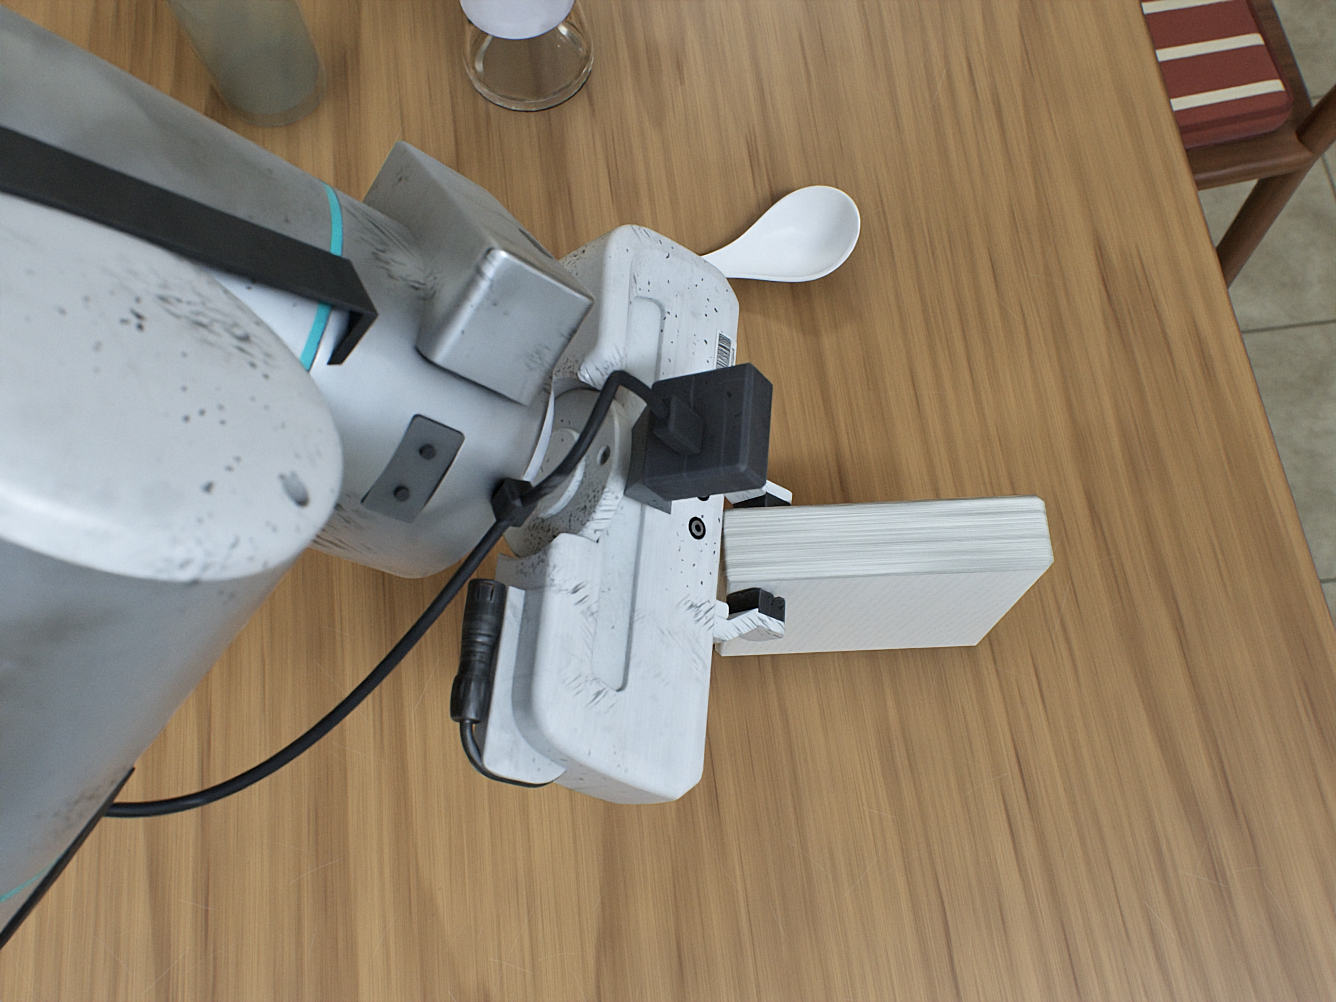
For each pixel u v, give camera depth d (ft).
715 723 1.857
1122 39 2.273
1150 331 2.074
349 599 1.927
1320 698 1.865
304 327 1.005
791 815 1.811
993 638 1.899
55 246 0.777
